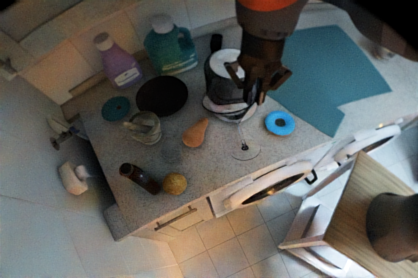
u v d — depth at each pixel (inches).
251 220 69.81
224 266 71.62
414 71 27.73
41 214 22.71
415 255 29.07
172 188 34.54
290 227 64.22
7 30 10.77
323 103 31.70
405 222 24.68
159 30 24.39
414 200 23.36
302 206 62.76
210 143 34.69
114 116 35.95
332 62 30.52
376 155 62.89
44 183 25.11
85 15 13.10
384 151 62.29
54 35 13.68
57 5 11.02
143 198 36.46
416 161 60.53
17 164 21.24
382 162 62.78
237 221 70.32
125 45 30.64
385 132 38.61
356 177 32.01
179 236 72.62
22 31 11.72
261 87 18.25
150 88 34.19
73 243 26.52
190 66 32.90
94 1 12.02
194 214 54.58
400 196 27.13
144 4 23.50
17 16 10.05
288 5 9.80
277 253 69.51
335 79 30.85
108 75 31.26
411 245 25.15
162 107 35.05
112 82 33.31
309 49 30.83
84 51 28.30
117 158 36.54
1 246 16.26
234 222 70.44
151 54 28.39
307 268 68.67
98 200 38.28
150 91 34.49
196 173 35.26
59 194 27.49
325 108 31.72
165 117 35.19
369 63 29.28
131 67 31.26
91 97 36.40
